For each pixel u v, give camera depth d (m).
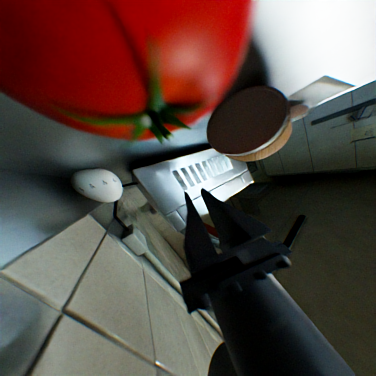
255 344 0.050
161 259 0.464
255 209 2.375
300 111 0.203
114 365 0.081
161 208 0.258
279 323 0.053
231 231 0.094
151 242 0.530
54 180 0.139
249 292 0.063
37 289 0.074
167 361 0.126
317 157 2.213
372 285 0.945
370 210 1.622
